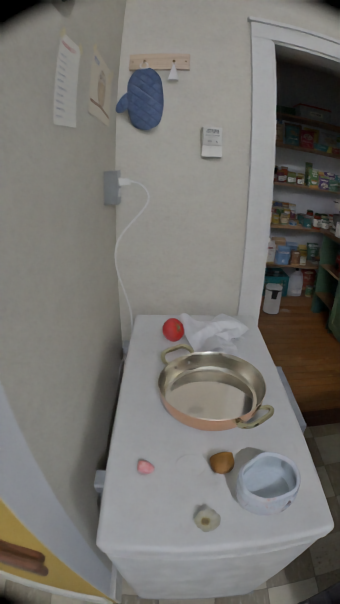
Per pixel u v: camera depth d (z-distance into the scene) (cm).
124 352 108.6
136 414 76.3
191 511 51.5
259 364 96.7
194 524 48.7
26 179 39.6
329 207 307.8
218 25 80.5
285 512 49.9
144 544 44.1
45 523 40.5
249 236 121.4
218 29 81.6
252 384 86.2
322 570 86.7
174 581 58.1
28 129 36.5
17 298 40.7
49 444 49.7
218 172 111.4
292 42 81.3
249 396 82.8
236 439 69.4
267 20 75.4
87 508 67.6
